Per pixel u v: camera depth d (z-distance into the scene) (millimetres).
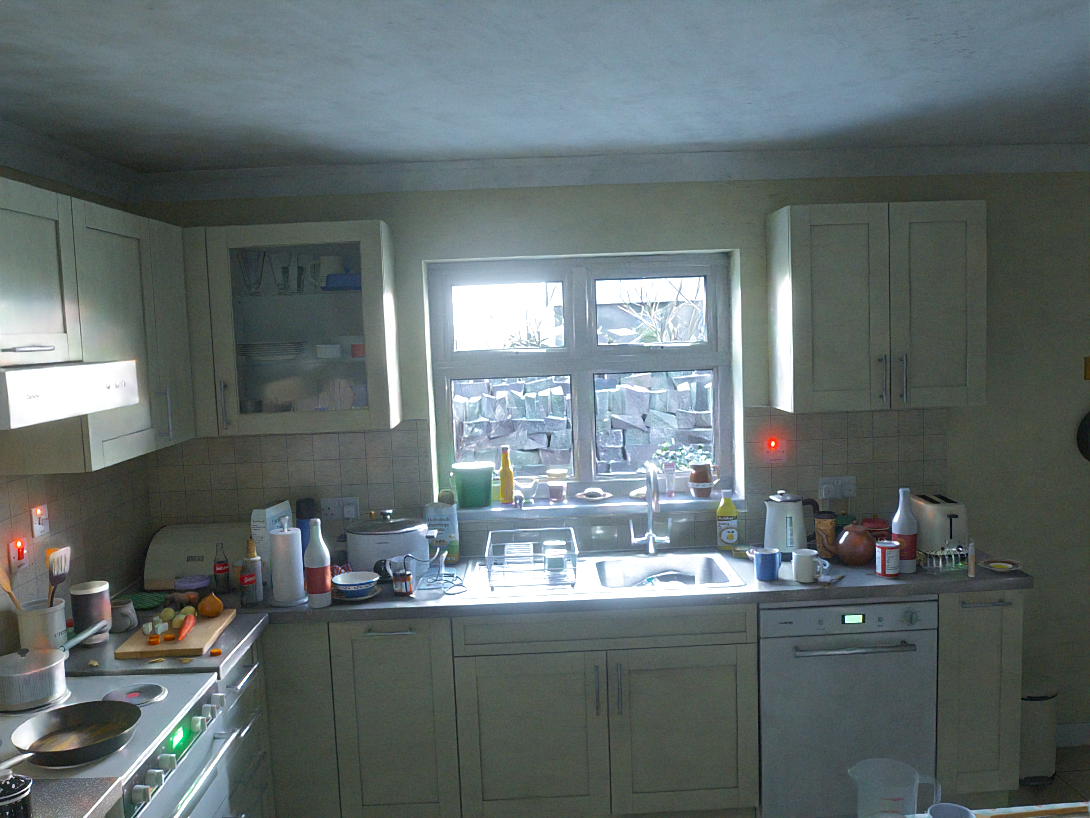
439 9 1734
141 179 3323
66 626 2635
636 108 2611
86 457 2373
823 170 3420
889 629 2969
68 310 2281
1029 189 3453
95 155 2931
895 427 3510
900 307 3157
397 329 3407
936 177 3441
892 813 1668
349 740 2978
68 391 1993
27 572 2592
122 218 2615
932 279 3160
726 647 2980
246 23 1761
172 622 2706
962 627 3001
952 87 2471
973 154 3401
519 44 1973
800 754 3005
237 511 3479
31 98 2212
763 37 1982
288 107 2435
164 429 2867
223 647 2576
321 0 1658
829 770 3013
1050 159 3427
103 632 2605
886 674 2988
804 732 2999
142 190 3361
